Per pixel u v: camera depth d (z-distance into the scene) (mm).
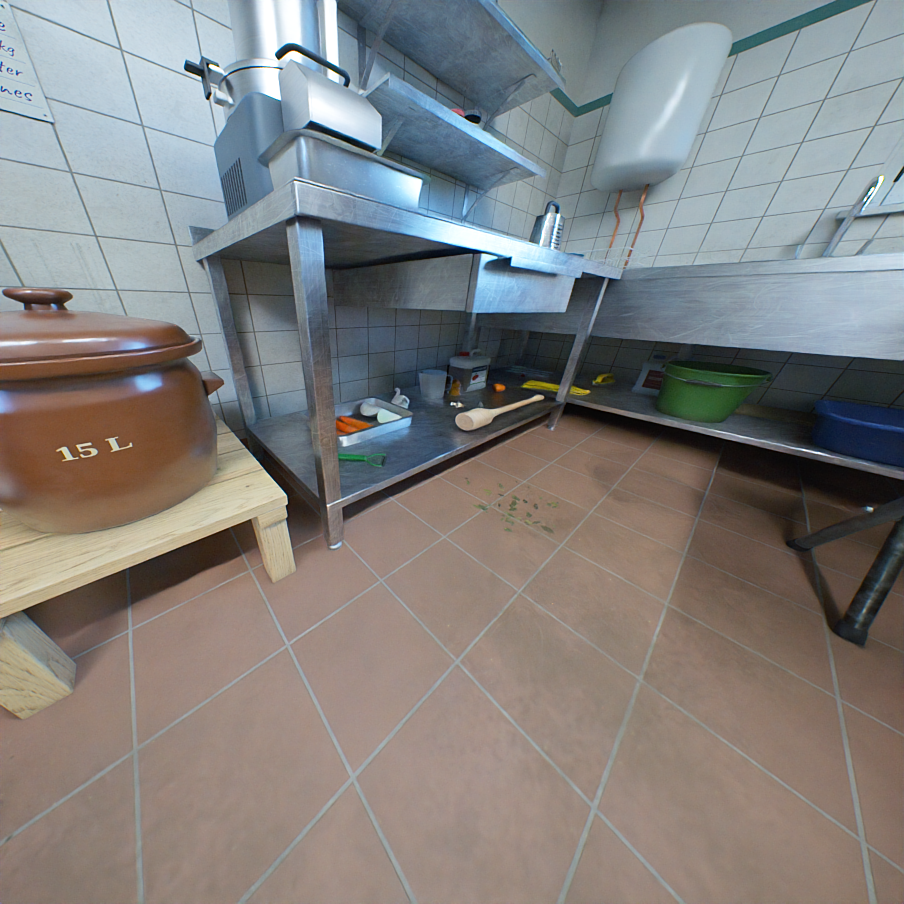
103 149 639
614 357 1733
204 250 706
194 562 665
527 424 1475
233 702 435
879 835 334
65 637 513
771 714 433
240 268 881
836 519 842
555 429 1422
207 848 318
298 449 856
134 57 619
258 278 920
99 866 307
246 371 1006
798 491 970
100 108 617
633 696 450
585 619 560
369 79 901
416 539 742
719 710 436
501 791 360
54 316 365
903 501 506
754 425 1101
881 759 391
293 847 320
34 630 410
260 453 1082
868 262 738
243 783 362
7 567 378
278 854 316
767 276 861
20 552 400
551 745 398
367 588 612
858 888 303
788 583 642
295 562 670
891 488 996
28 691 401
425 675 470
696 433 1407
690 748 398
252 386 1038
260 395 1069
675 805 352
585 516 835
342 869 308
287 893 295
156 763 376
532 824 337
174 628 531
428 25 831
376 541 733
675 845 326
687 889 301
